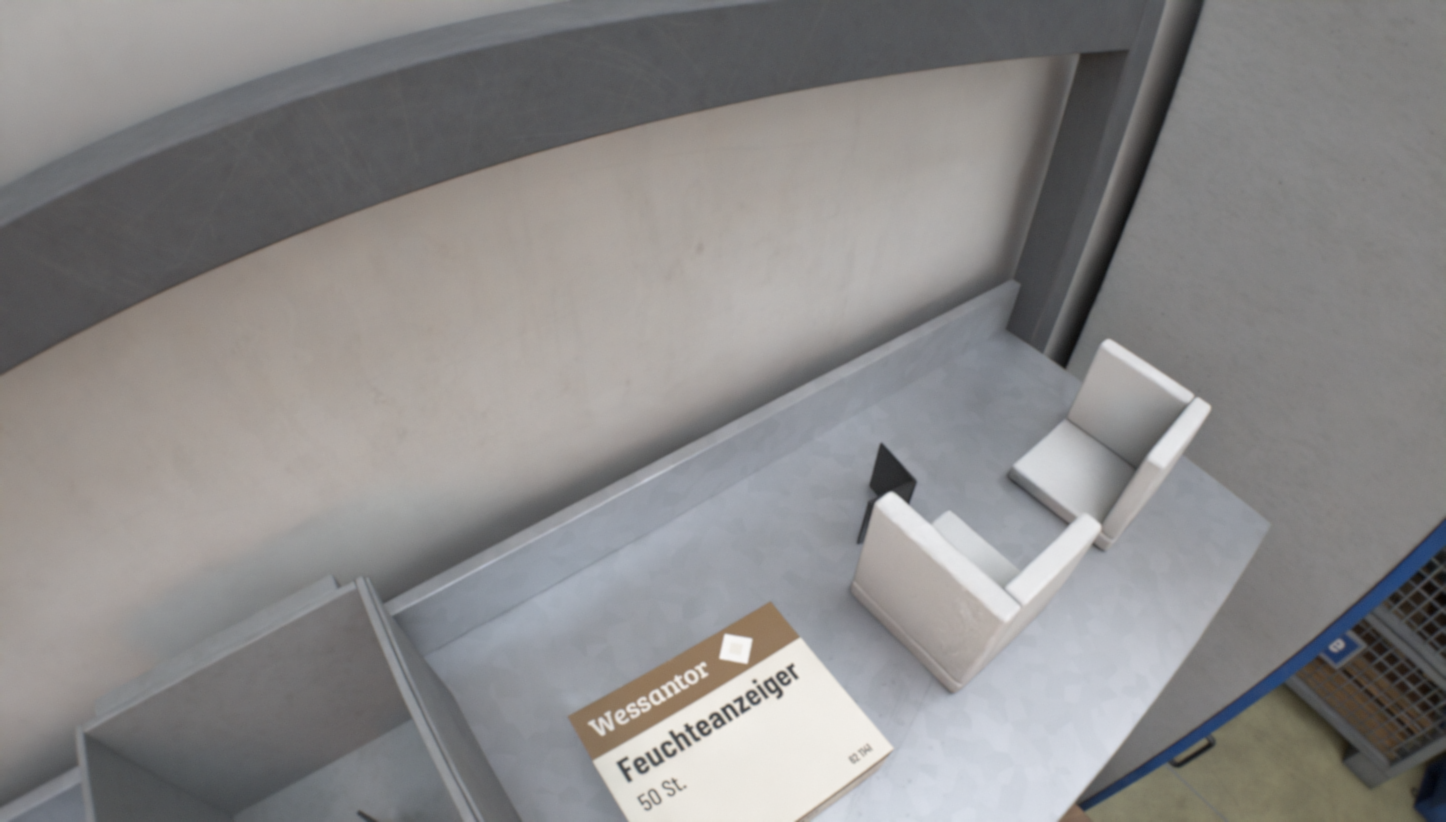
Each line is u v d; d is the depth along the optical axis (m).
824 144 0.365
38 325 0.125
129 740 0.204
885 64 0.273
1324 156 0.465
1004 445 0.500
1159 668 0.372
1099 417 0.477
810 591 0.406
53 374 0.173
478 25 0.186
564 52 0.187
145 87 0.151
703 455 0.418
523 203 0.274
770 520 0.442
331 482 0.289
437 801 0.298
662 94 0.218
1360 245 0.471
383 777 0.302
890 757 0.335
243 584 0.283
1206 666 0.797
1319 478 0.586
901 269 0.493
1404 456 0.500
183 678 0.211
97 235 0.126
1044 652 0.380
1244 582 0.707
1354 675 1.634
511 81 0.182
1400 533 0.524
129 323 0.187
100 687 0.246
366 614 0.263
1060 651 0.381
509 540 0.360
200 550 0.256
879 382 0.507
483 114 0.183
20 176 0.135
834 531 0.438
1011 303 0.580
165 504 0.233
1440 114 0.365
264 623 0.233
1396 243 0.442
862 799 0.319
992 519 0.450
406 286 0.261
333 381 0.262
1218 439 0.675
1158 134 0.661
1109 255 0.773
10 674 0.204
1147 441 0.451
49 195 0.113
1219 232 0.582
